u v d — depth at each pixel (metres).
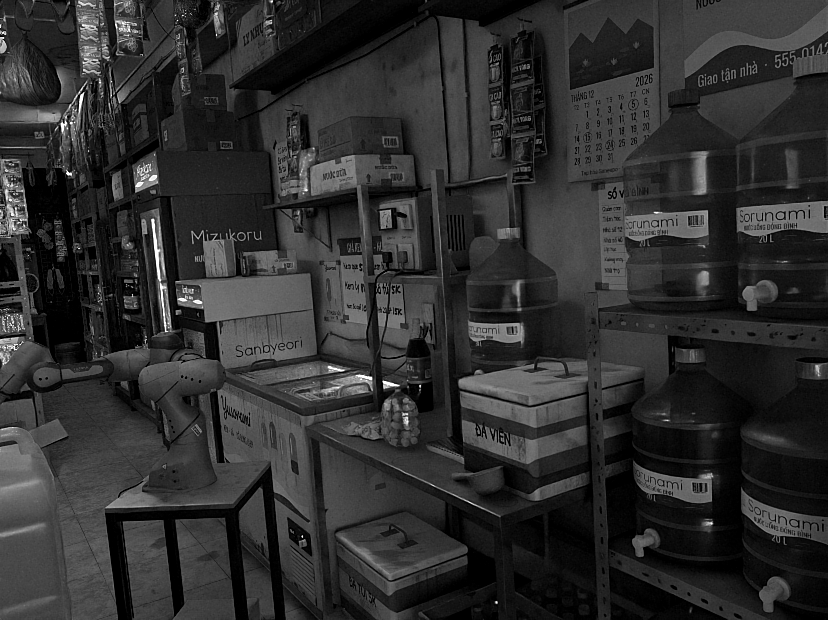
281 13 3.143
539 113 2.136
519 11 2.198
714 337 1.380
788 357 1.605
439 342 2.727
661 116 1.811
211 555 3.351
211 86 3.947
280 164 3.913
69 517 3.973
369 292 2.536
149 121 4.855
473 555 2.774
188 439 2.161
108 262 6.831
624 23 1.871
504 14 2.226
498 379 1.790
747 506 1.421
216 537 3.556
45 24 4.593
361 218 2.514
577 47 2.015
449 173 2.592
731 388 1.736
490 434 1.740
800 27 1.494
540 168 2.203
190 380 2.146
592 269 2.072
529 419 1.616
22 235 8.660
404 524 2.522
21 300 4.590
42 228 8.812
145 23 3.030
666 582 1.553
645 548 1.676
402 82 2.796
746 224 1.344
